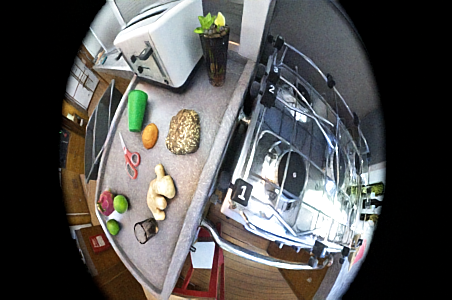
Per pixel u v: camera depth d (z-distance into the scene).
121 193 0.257
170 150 0.266
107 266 0.314
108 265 0.334
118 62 0.411
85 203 0.938
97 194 0.225
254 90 0.183
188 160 0.278
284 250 0.727
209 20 0.160
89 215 0.903
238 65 0.337
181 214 0.253
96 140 0.370
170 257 0.227
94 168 0.332
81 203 0.784
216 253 0.549
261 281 0.913
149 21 0.111
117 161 0.278
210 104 0.307
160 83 0.290
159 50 0.160
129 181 0.266
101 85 1.684
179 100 0.312
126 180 0.266
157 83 0.298
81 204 0.770
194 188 0.266
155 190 0.233
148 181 0.268
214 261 0.473
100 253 0.331
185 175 0.271
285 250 0.714
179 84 0.268
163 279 0.208
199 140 0.275
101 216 0.215
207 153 0.281
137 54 0.180
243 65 0.337
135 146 0.287
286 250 0.702
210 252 0.803
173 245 0.235
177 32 0.161
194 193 0.240
